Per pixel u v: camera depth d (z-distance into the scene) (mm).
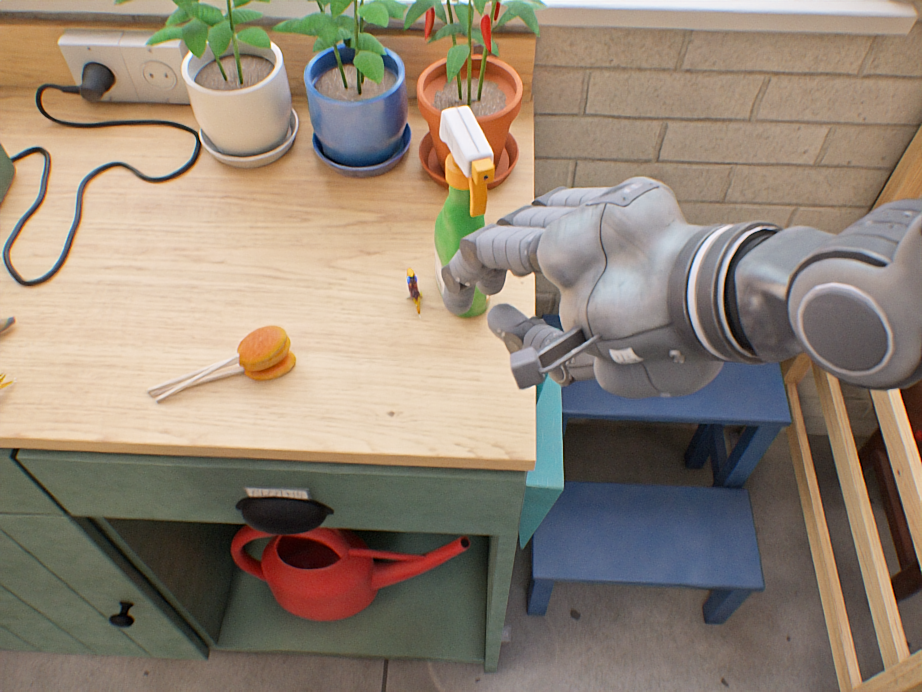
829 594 1287
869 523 1182
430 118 878
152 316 850
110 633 1300
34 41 1009
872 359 382
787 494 1662
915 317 361
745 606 1532
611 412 1244
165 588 1166
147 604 1160
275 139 964
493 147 913
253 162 965
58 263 884
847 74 1014
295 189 957
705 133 1100
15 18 1008
